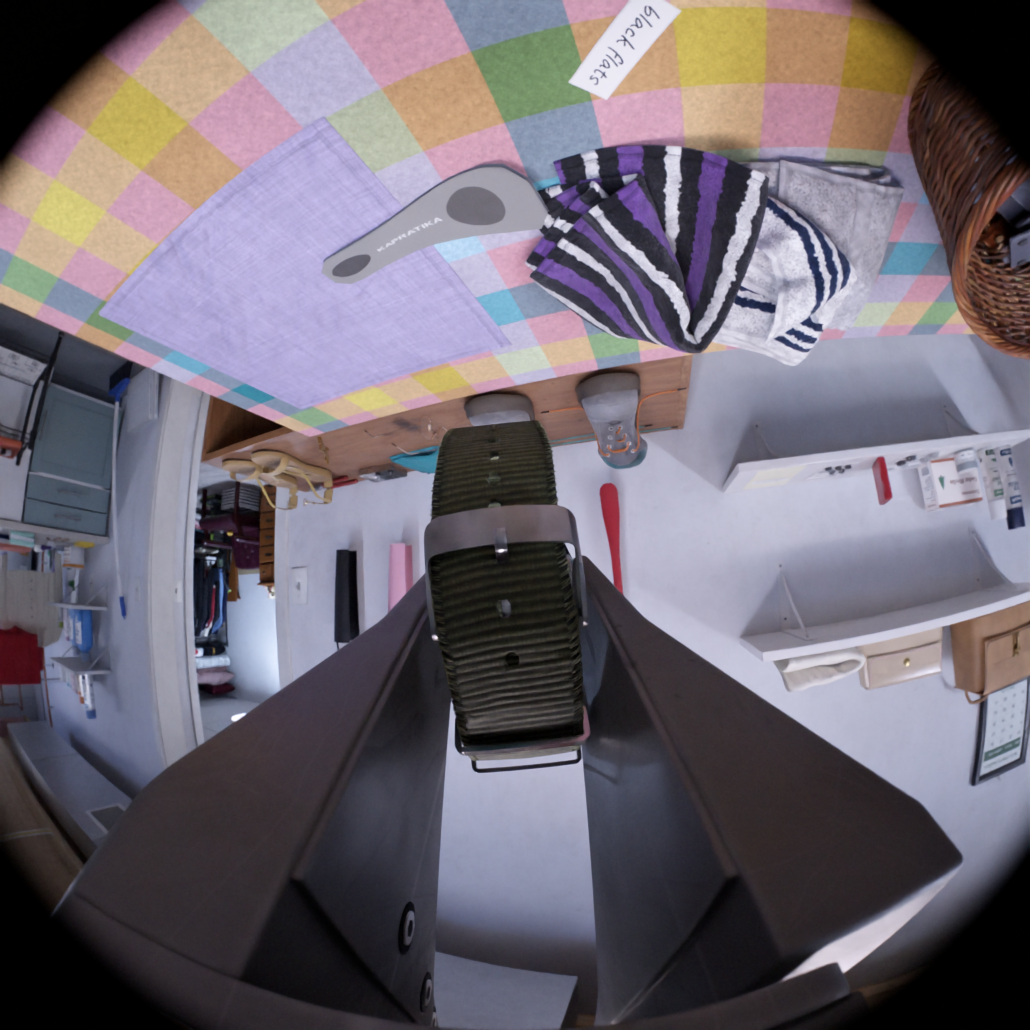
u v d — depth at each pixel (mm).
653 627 60
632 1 125
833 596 808
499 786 967
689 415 977
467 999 599
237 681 4419
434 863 60
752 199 220
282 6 106
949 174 126
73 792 1117
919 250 278
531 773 950
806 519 855
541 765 80
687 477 957
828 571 821
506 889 905
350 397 597
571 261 334
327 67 155
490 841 945
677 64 165
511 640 61
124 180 176
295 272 332
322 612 1208
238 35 114
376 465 1083
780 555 863
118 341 352
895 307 381
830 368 878
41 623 1735
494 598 61
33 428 1143
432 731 65
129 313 315
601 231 280
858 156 199
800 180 222
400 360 513
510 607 63
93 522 1705
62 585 1953
